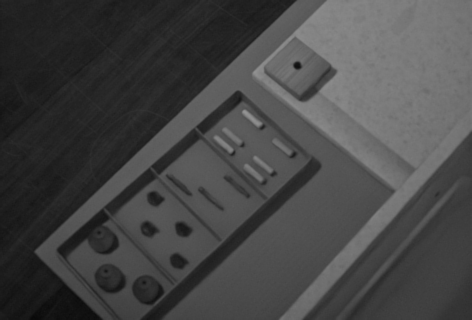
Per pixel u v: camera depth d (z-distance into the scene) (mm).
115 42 1476
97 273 1291
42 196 1366
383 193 1351
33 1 1512
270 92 1420
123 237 1327
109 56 1465
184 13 1496
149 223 1322
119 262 1311
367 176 1362
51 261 1317
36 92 1440
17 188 1373
